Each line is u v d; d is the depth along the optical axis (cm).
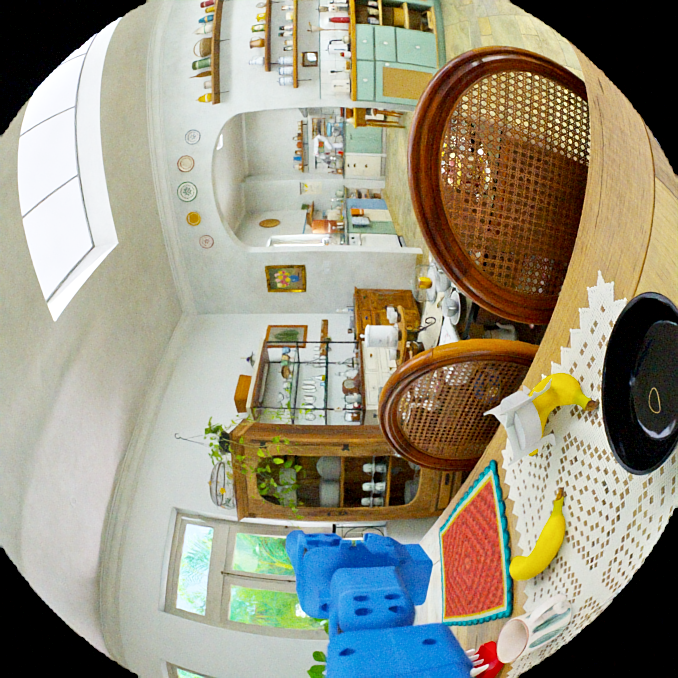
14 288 150.3
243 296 479.2
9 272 141.6
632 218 19.4
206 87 276.3
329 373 415.9
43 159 170.6
